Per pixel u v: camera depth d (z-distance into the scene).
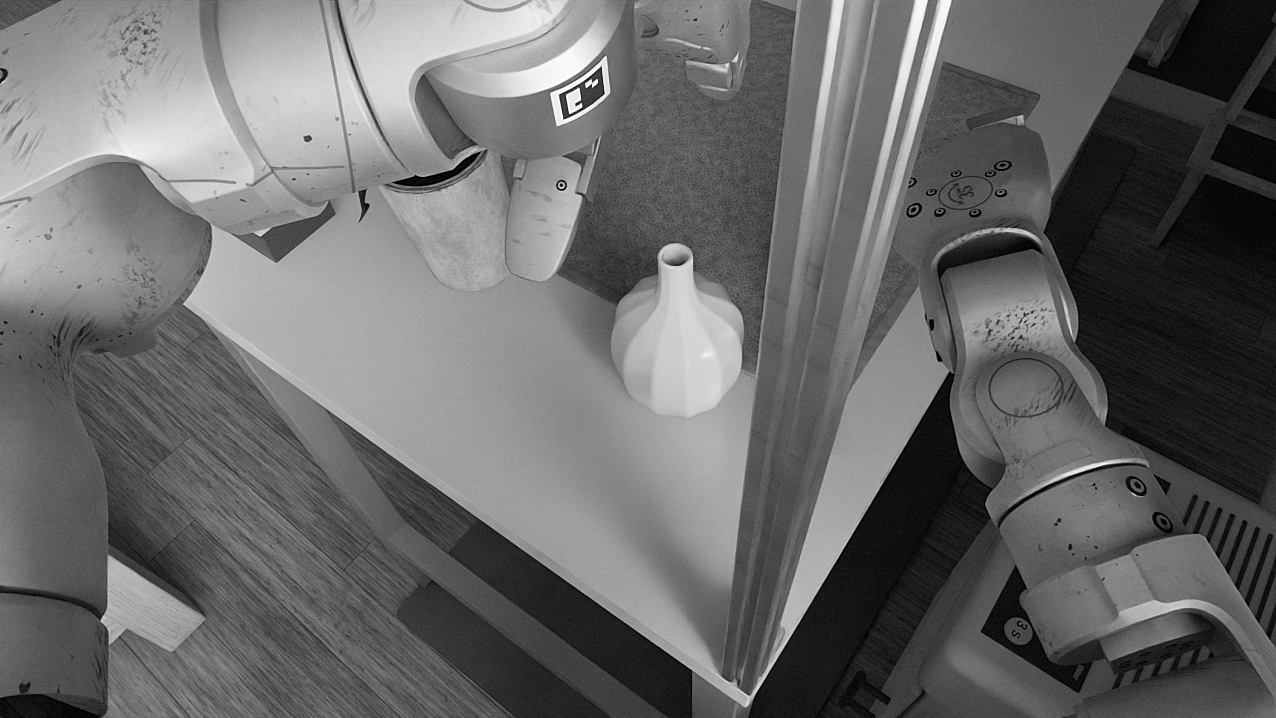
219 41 0.184
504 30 0.183
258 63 0.184
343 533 1.370
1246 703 0.229
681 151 0.717
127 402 1.554
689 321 0.488
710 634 0.479
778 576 0.300
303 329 0.631
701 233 0.659
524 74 0.187
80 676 0.158
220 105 0.182
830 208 0.158
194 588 1.328
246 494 1.424
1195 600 0.252
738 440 0.553
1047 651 0.287
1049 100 0.736
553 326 0.619
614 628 1.243
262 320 0.639
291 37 0.184
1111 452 0.288
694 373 0.494
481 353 0.608
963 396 0.326
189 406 1.540
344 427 1.492
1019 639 0.666
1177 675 0.252
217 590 1.324
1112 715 0.249
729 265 0.638
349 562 1.340
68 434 0.179
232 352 0.779
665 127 0.737
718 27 0.291
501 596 1.069
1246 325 1.505
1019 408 0.305
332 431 0.922
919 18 0.116
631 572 0.504
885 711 0.863
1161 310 1.536
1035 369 0.310
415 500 1.398
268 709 1.211
